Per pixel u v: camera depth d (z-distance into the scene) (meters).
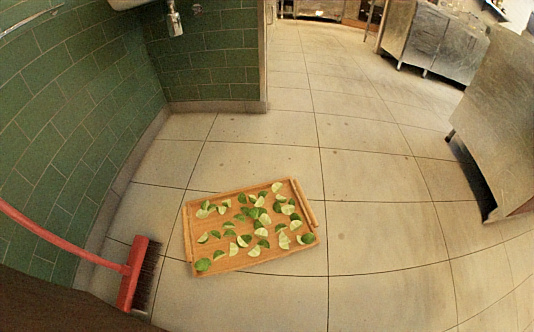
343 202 0.736
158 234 0.637
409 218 0.673
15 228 0.199
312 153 0.905
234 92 1.001
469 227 0.602
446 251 0.554
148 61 0.807
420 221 0.658
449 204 0.697
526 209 0.393
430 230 0.626
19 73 0.181
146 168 0.842
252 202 0.699
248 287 0.537
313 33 2.609
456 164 0.867
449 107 1.345
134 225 0.650
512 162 0.437
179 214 0.697
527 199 0.329
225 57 0.837
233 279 0.552
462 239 0.572
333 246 0.623
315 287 0.534
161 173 0.824
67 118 0.408
